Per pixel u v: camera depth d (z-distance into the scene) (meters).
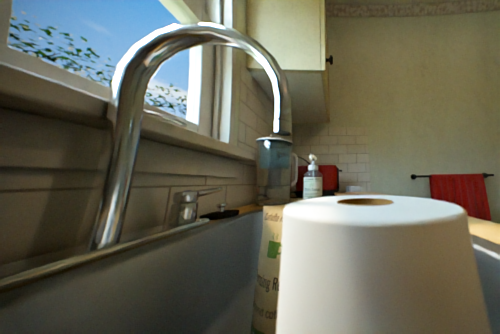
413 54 1.353
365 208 0.082
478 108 1.307
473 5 1.392
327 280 0.057
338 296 0.055
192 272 0.238
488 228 0.237
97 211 0.191
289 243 0.072
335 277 0.056
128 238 0.208
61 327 0.143
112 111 0.206
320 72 0.633
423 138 1.255
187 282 0.231
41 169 0.209
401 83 1.313
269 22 0.638
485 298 0.167
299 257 0.065
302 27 0.642
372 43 1.351
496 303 0.157
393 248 0.053
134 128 0.214
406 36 1.372
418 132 1.261
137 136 0.217
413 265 0.053
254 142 0.642
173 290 0.214
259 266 0.261
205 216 0.330
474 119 1.293
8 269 0.155
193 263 0.239
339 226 0.057
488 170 1.240
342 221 0.058
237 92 0.551
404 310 0.051
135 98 0.217
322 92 0.766
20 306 0.130
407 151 1.235
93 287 0.155
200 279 0.250
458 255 0.060
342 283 0.054
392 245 0.053
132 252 0.188
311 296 0.059
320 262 0.059
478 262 0.172
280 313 0.075
